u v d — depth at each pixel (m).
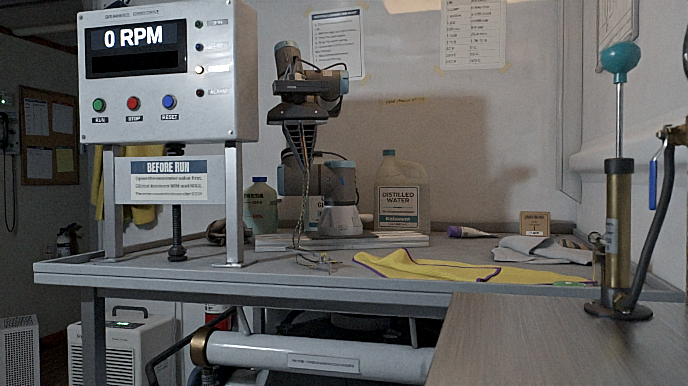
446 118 1.874
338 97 1.402
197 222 2.158
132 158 1.220
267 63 2.050
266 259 1.244
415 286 0.878
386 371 1.004
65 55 3.475
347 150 1.976
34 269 1.090
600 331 0.595
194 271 0.989
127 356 1.938
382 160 1.941
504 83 1.817
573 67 1.650
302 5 2.003
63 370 2.912
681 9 0.798
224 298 1.061
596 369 0.477
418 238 1.446
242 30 1.115
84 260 1.215
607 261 0.678
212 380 1.148
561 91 1.656
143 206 2.134
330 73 1.325
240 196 1.162
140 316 2.133
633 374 0.465
